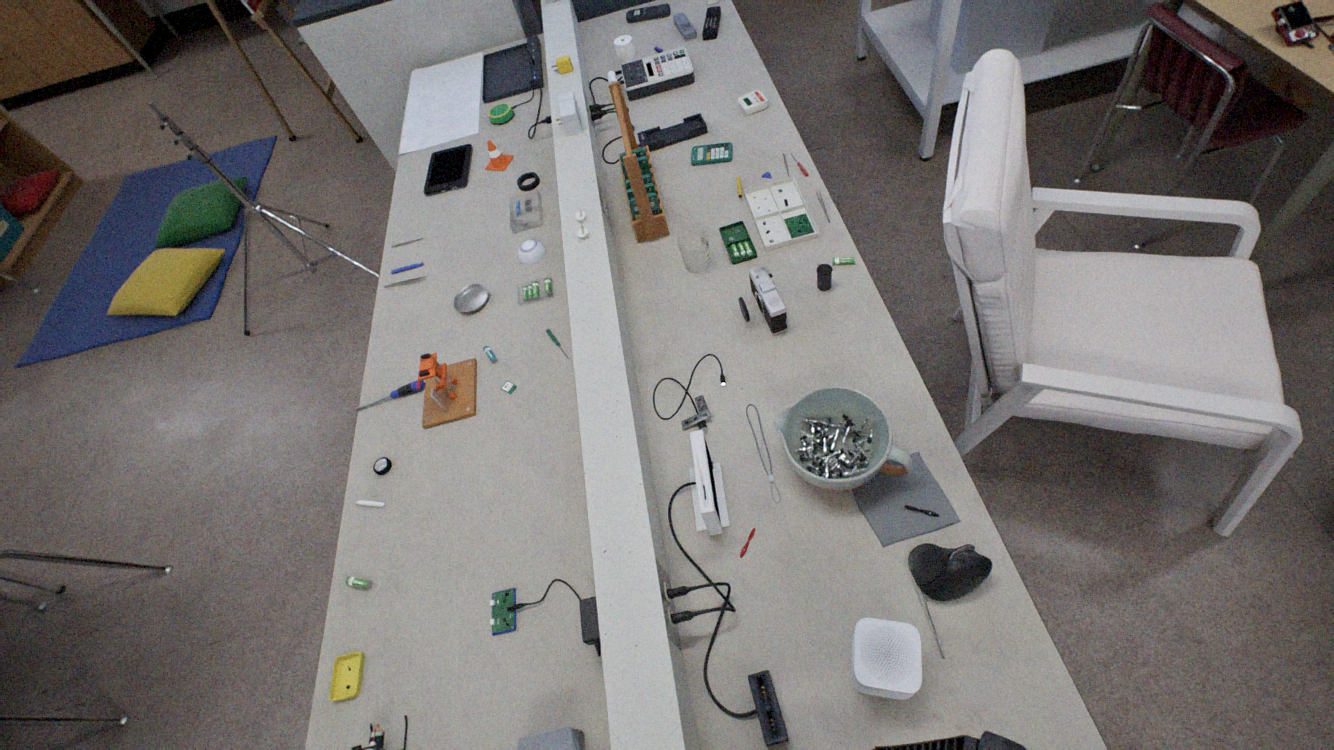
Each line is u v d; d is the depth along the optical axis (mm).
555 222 1619
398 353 1456
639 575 934
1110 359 1495
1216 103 1777
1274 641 1464
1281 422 1207
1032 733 836
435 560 1140
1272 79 2433
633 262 1482
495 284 1527
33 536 2327
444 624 1068
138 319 2951
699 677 949
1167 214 1551
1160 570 1587
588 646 1005
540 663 1003
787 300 1332
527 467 1216
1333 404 1741
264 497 2234
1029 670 877
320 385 2497
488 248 1609
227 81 4303
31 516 2384
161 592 2089
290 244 2682
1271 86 2443
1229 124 1911
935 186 2496
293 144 3643
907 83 2547
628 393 1125
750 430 1173
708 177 1608
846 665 922
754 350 1274
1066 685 859
